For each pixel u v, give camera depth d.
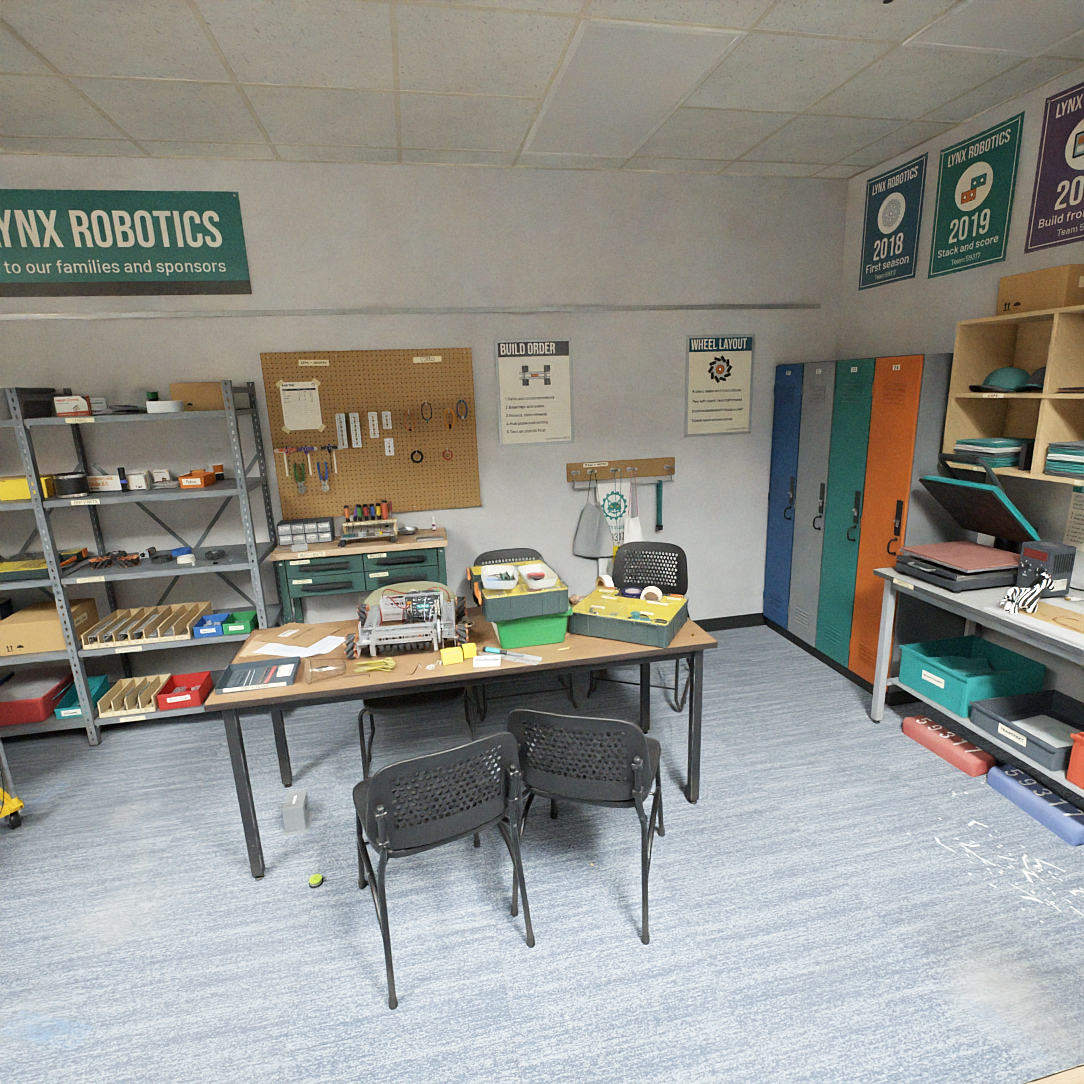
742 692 3.482
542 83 2.477
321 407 3.471
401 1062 1.616
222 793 2.756
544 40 2.168
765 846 2.324
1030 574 2.538
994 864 2.193
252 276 3.274
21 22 1.939
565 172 3.471
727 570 4.266
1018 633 2.315
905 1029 1.649
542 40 2.168
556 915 2.055
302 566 3.336
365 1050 1.649
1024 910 1.999
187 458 3.412
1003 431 2.937
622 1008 1.737
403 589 2.955
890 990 1.757
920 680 2.886
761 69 2.425
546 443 3.793
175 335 3.264
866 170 3.654
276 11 1.944
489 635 2.509
